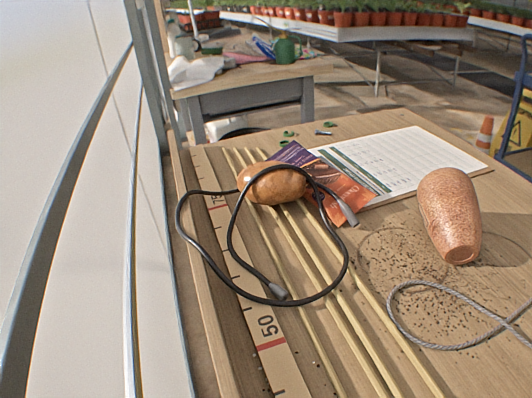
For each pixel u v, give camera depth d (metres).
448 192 0.378
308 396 0.272
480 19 4.873
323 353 0.308
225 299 0.376
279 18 3.900
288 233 0.444
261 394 0.288
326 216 0.479
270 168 0.442
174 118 1.080
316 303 0.363
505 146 1.642
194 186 0.570
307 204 0.504
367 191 0.471
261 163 0.471
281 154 0.564
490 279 0.365
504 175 0.541
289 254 0.425
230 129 1.692
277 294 0.363
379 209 0.483
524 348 0.291
